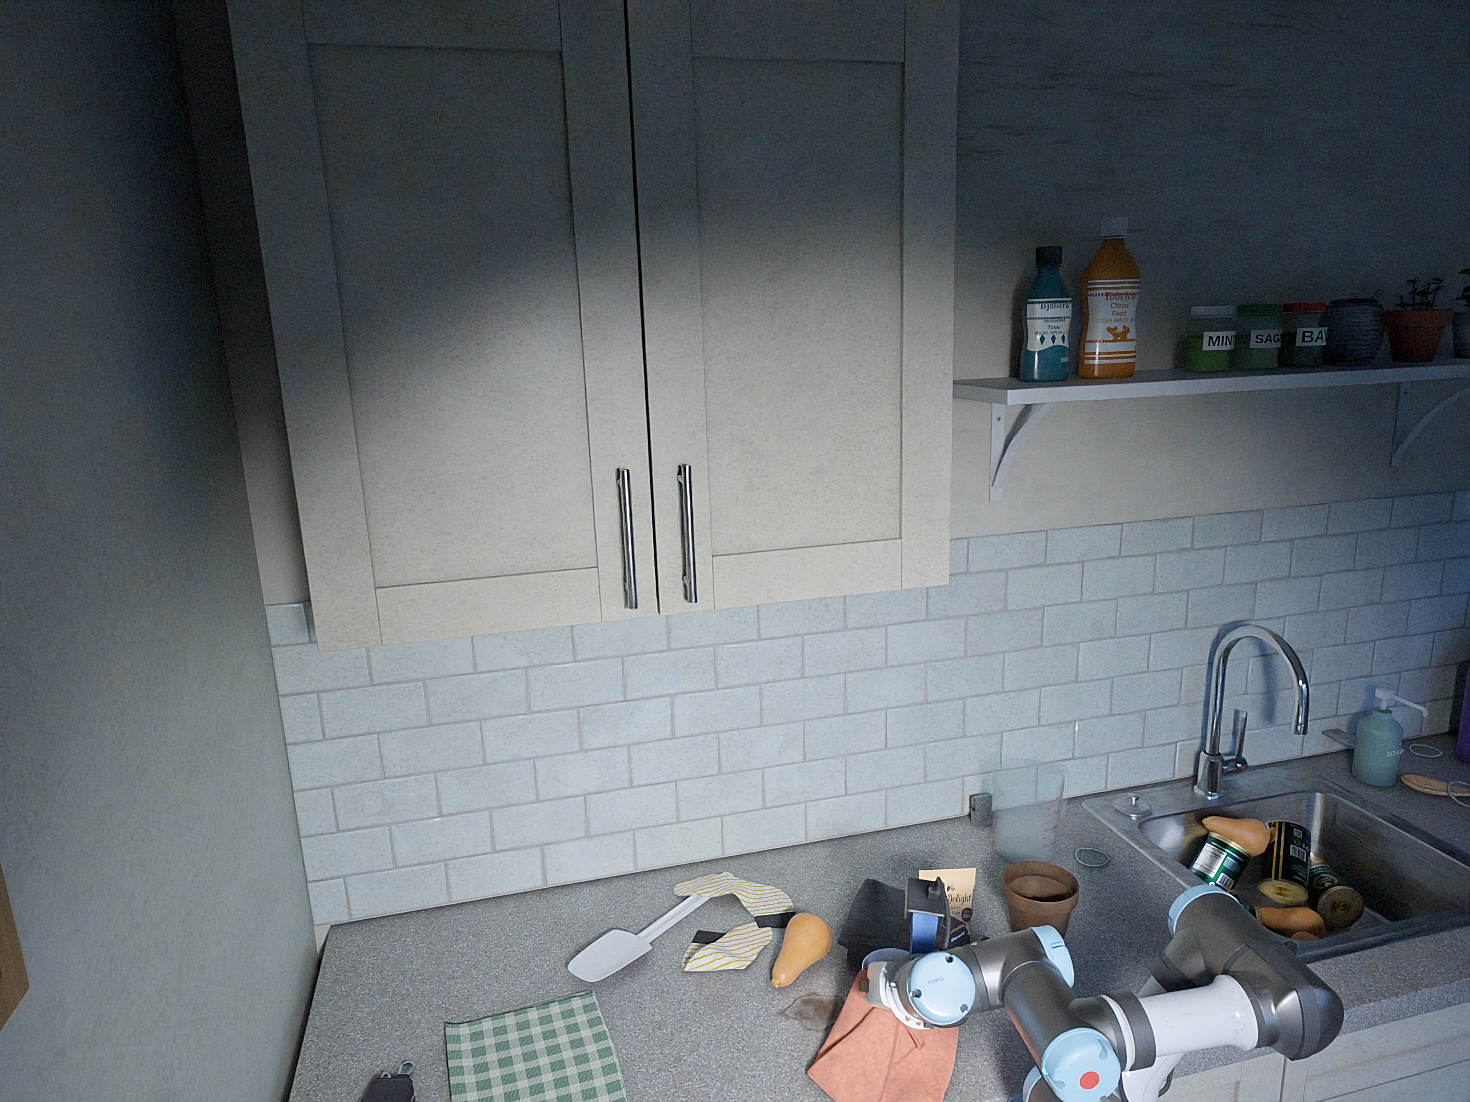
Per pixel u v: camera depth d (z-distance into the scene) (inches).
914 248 47.50
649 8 42.06
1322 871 69.35
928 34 45.41
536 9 40.95
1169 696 73.58
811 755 66.68
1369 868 69.73
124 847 32.91
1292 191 67.18
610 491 46.24
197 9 48.71
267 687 54.59
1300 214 67.74
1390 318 66.11
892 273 47.81
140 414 38.41
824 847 67.75
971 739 69.80
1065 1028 33.30
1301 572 74.24
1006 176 61.59
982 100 60.11
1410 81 67.69
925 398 49.37
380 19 39.56
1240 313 62.85
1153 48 62.26
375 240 41.56
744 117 44.38
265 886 50.23
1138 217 64.59
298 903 57.09
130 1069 31.71
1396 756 73.05
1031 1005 34.89
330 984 55.24
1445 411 74.88
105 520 33.93
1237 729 76.02
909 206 46.97
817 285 46.97
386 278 42.00
